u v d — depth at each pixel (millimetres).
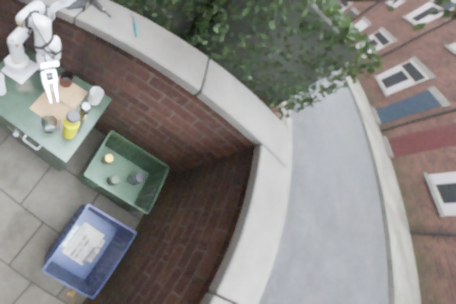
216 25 683
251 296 346
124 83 1020
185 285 544
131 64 883
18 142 1612
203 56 781
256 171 564
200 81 713
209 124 813
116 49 869
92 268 1218
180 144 1087
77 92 1146
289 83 594
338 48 309
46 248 1281
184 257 680
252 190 534
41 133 1039
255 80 751
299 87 523
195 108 810
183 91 791
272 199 501
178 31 944
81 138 1036
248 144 702
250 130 630
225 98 686
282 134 628
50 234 1326
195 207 869
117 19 836
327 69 390
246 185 603
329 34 304
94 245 1273
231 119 670
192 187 1020
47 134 1038
